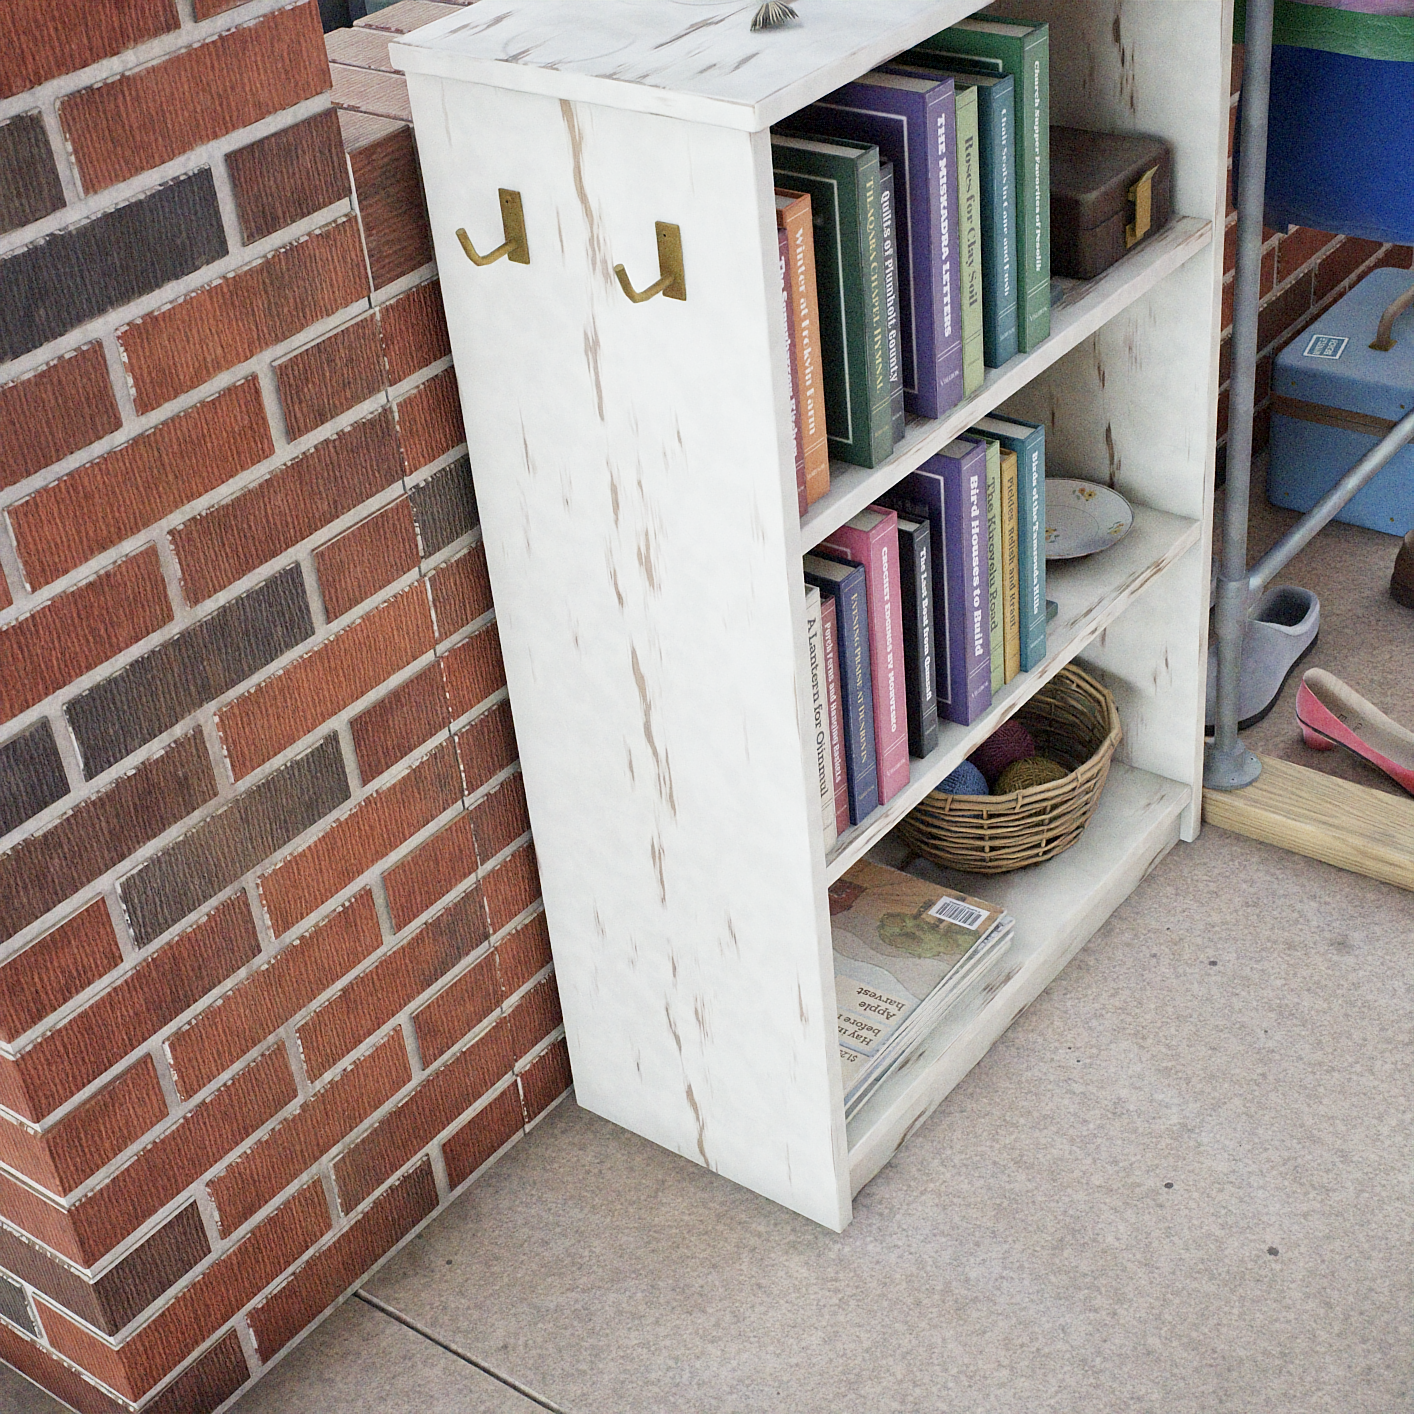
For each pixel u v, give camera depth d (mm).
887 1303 1767
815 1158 1798
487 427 1596
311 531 1539
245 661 1524
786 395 1424
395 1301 1814
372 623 1613
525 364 1539
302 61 1415
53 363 1329
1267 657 2368
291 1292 1757
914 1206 1848
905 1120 1895
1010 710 1810
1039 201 1626
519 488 1608
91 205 1323
